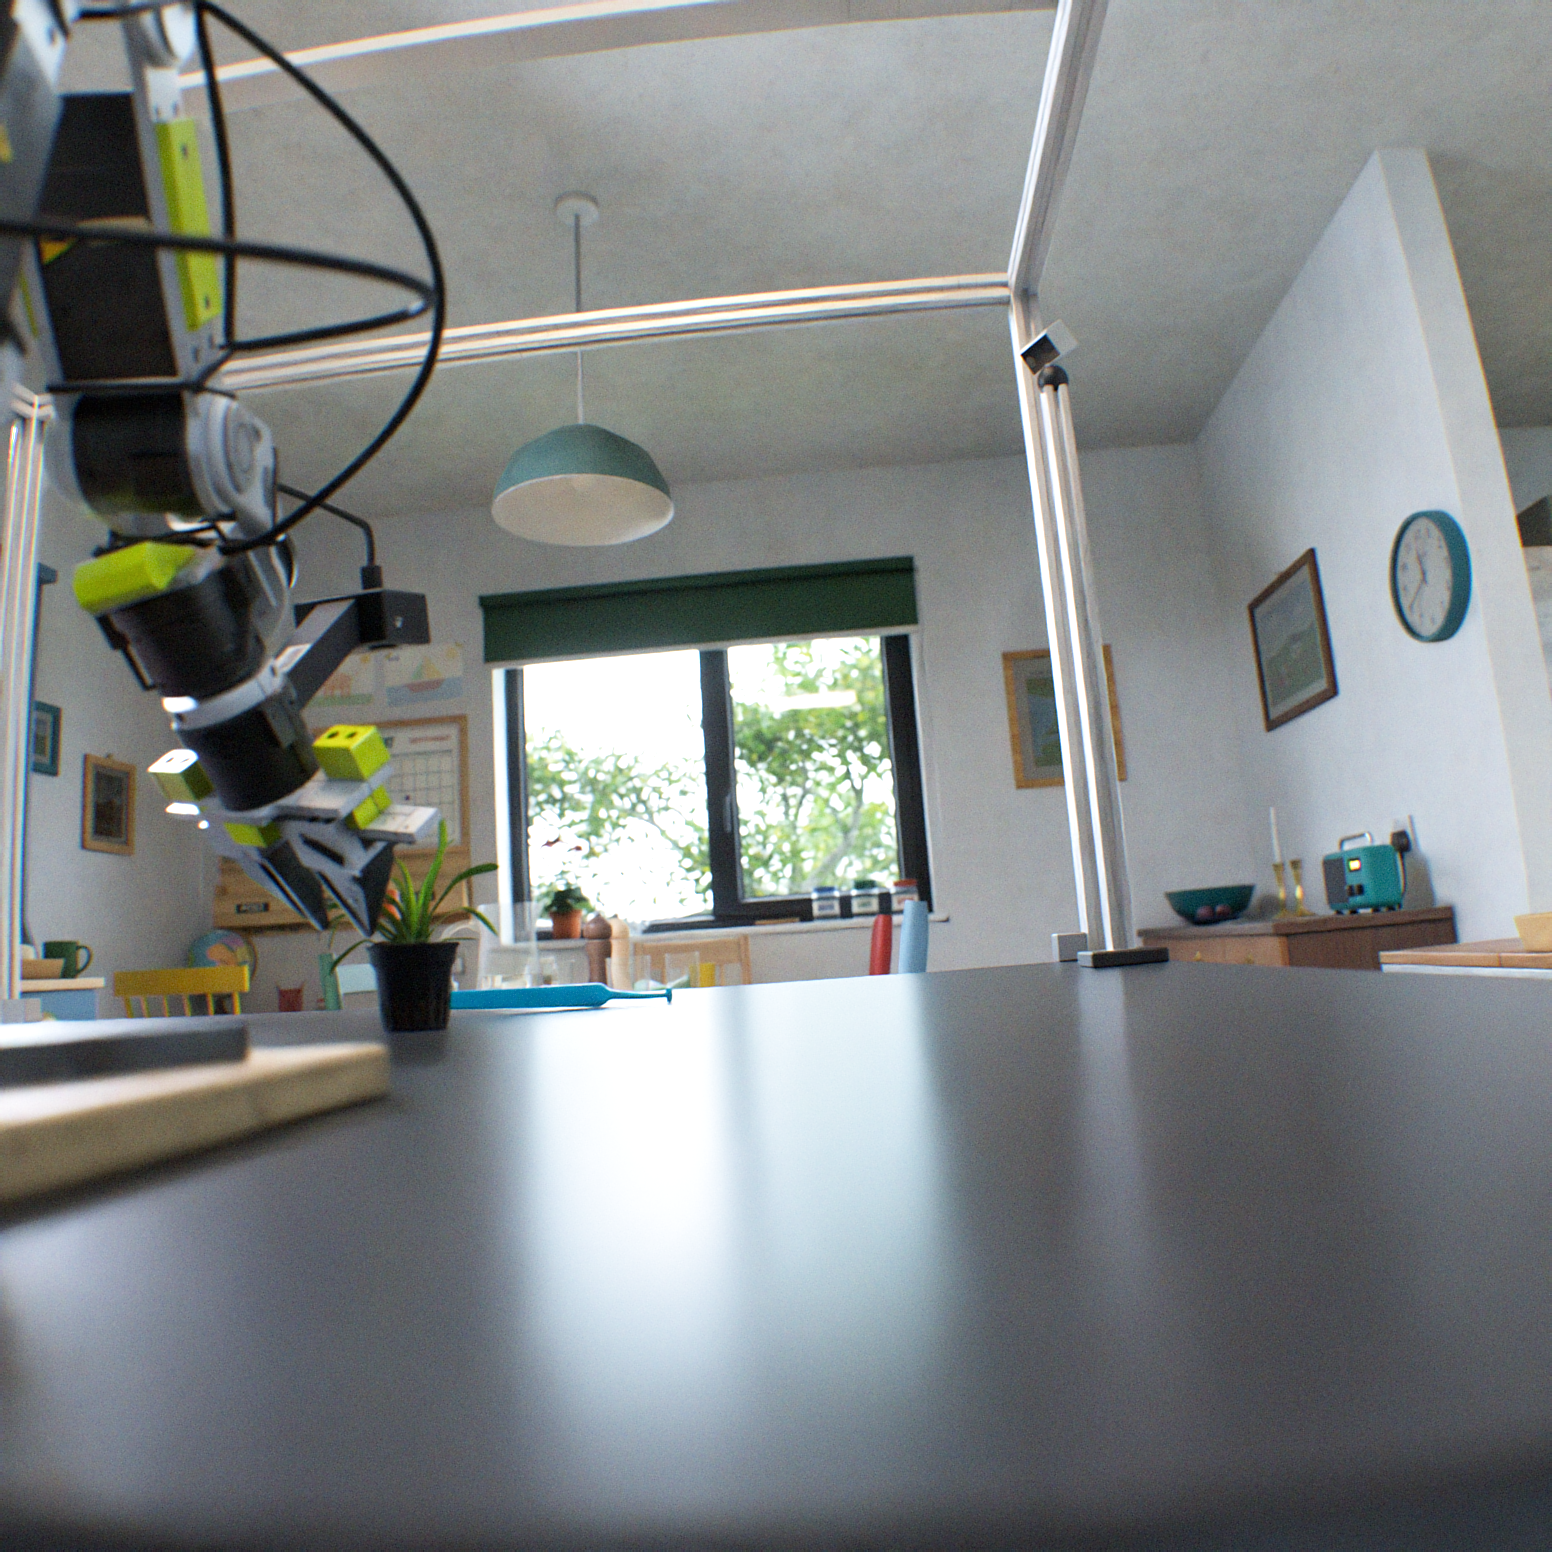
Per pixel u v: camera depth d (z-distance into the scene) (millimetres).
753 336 3035
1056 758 3757
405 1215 148
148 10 353
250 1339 96
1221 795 3715
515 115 2113
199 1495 65
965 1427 72
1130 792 3734
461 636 3951
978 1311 95
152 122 387
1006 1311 94
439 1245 131
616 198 2403
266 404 3138
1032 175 976
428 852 3810
